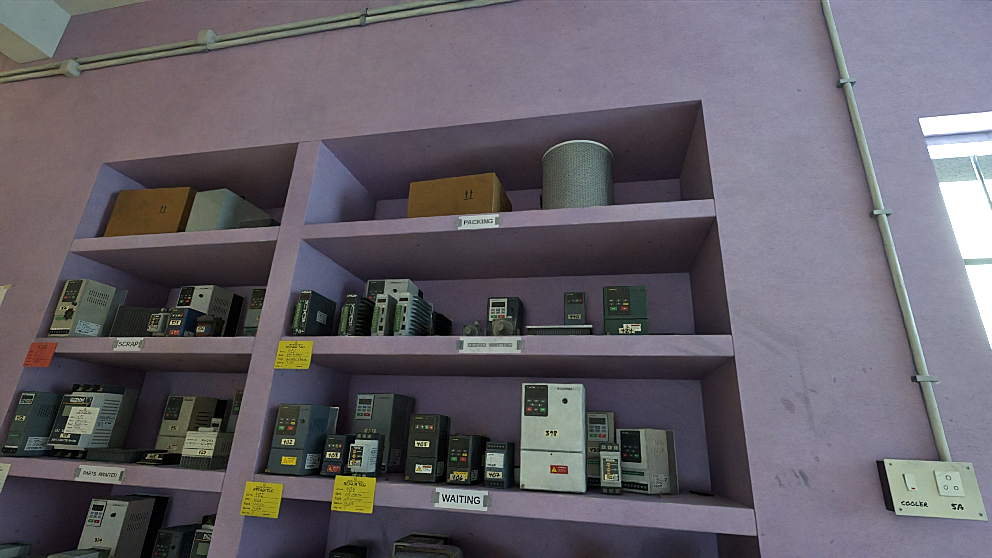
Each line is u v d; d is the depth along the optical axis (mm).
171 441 1845
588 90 1651
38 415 1718
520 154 1882
